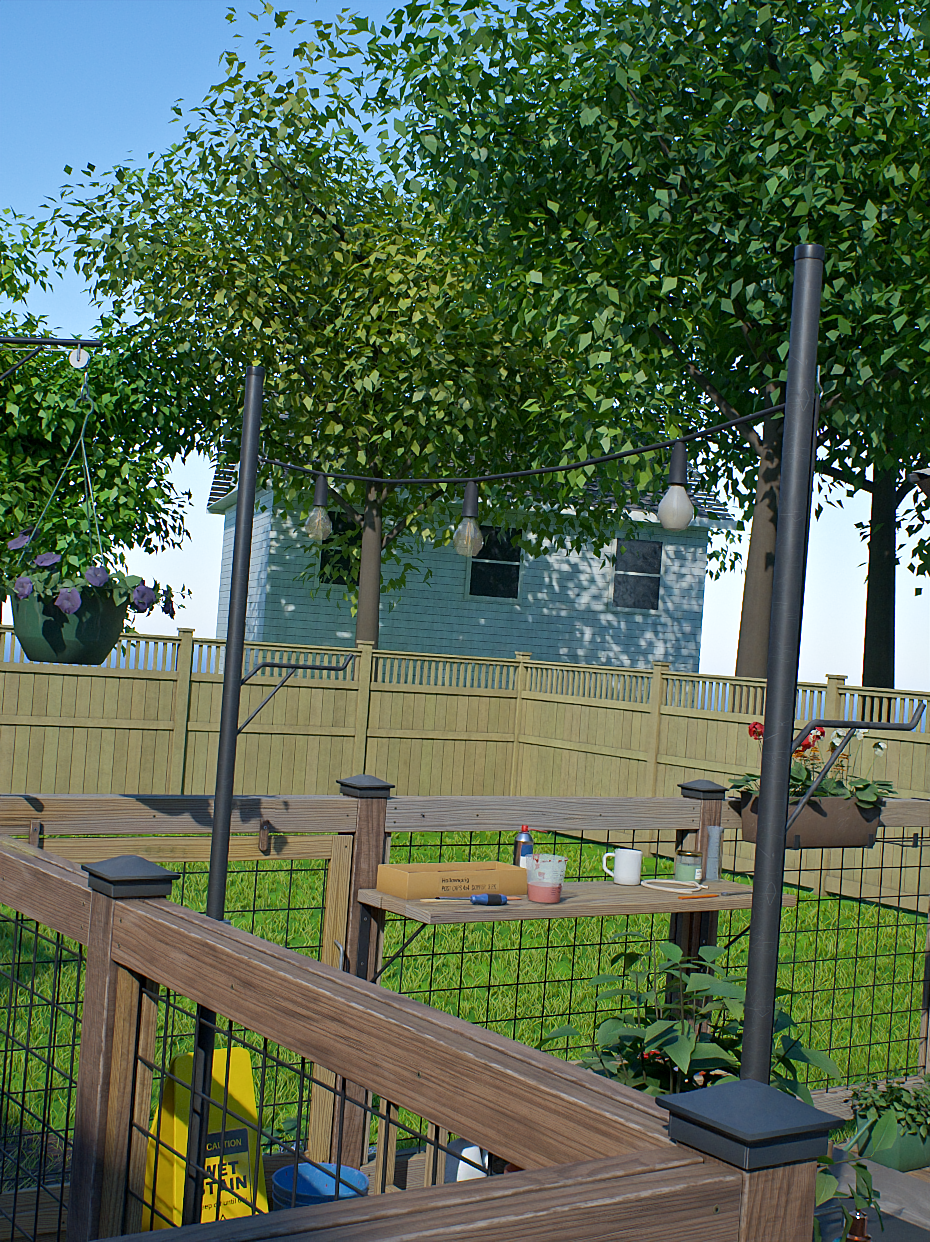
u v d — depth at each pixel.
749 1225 1.353
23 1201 3.780
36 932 2.817
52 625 3.442
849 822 5.117
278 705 16.687
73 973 8.983
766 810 1.562
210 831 4.033
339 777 17.097
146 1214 3.850
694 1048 1.966
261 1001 2.058
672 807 4.931
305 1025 1.963
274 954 2.137
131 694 15.815
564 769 17.586
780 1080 1.921
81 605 3.446
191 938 2.233
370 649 17.213
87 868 2.512
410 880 4.168
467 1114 1.679
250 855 4.102
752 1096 1.386
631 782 16.676
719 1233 1.336
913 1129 5.149
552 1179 1.303
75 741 15.517
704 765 15.786
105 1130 2.458
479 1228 1.193
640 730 16.622
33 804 3.768
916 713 1.692
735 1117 1.364
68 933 2.597
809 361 1.569
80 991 8.615
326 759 17.007
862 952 11.555
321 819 4.217
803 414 1.567
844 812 5.099
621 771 16.814
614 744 16.932
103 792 15.682
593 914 4.300
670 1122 1.421
